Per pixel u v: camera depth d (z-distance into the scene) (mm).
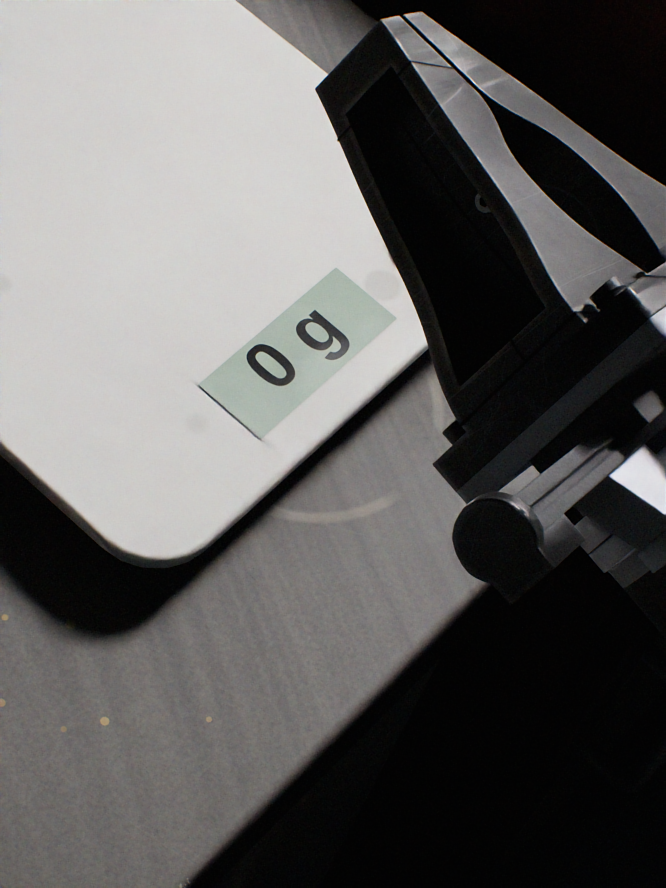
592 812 1495
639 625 949
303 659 620
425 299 374
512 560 315
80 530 627
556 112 411
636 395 356
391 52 385
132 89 686
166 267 655
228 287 655
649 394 360
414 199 388
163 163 674
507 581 316
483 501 315
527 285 379
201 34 702
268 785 599
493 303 382
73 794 587
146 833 586
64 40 691
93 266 650
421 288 375
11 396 623
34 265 647
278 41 706
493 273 381
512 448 360
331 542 640
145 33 698
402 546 643
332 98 393
